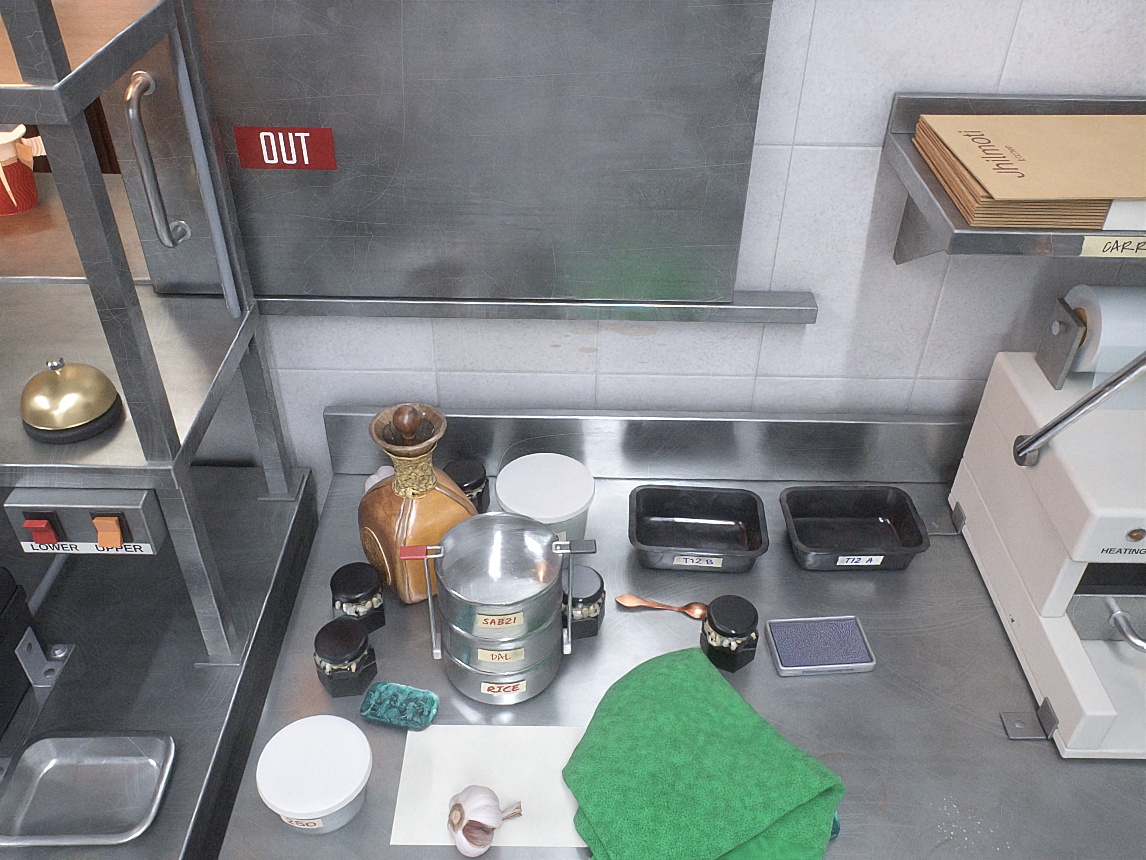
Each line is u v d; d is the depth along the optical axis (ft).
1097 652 3.418
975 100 3.279
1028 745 3.195
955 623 3.599
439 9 3.045
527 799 3.015
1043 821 2.984
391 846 2.890
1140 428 3.277
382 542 3.481
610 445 4.097
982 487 3.757
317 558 3.810
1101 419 3.313
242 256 3.466
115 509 2.865
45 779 3.042
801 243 3.660
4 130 2.667
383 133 3.289
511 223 3.488
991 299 3.802
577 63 3.144
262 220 3.486
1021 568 3.427
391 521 3.447
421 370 4.021
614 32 3.084
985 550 3.722
